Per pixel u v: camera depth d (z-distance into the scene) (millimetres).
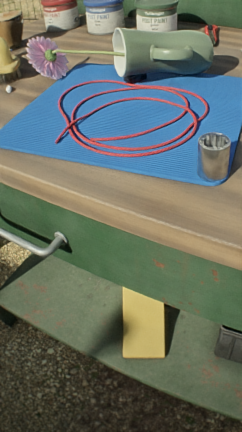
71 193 394
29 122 508
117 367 854
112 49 744
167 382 817
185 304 453
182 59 522
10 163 438
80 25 915
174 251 394
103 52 595
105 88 583
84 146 448
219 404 760
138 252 428
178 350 890
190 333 929
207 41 565
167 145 448
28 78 649
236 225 345
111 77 617
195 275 404
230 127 476
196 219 354
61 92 580
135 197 382
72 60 706
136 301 936
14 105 564
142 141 457
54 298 1029
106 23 811
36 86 617
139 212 364
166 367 851
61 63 634
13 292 1042
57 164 433
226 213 358
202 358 867
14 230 563
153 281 453
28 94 593
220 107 519
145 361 867
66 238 489
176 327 947
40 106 546
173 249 393
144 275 454
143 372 841
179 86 578
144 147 439
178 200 376
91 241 463
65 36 844
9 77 632
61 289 1055
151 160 425
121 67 588
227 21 844
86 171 420
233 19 834
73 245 494
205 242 340
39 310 994
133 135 462
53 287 1061
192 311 456
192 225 348
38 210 483
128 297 940
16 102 572
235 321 426
